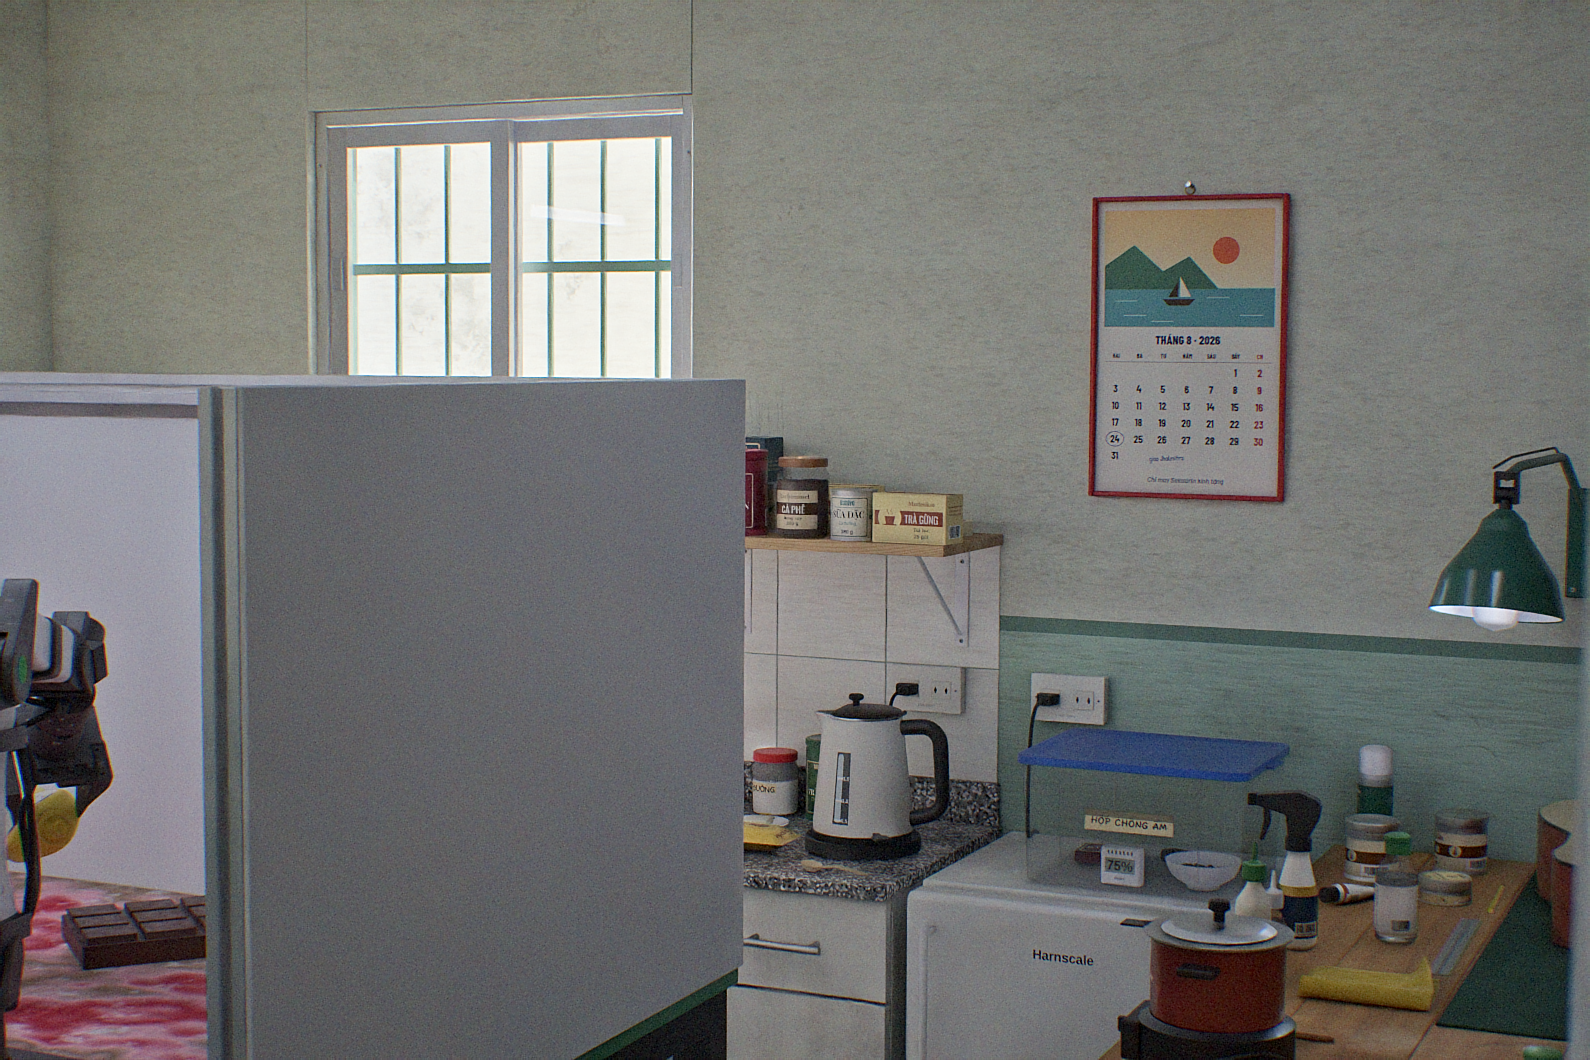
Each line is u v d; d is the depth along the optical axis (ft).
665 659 8.154
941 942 10.751
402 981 6.688
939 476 12.302
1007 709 12.228
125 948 8.753
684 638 8.286
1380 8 11.158
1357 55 11.220
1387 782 11.085
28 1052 7.169
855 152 12.378
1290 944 9.437
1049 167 11.924
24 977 8.587
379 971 6.577
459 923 6.963
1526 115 10.905
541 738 7.375
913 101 12.217
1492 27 10.942
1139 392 11.779
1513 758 11.135
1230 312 11.548
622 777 7.891
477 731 7.017
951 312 12.209
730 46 12.649
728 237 12.735
